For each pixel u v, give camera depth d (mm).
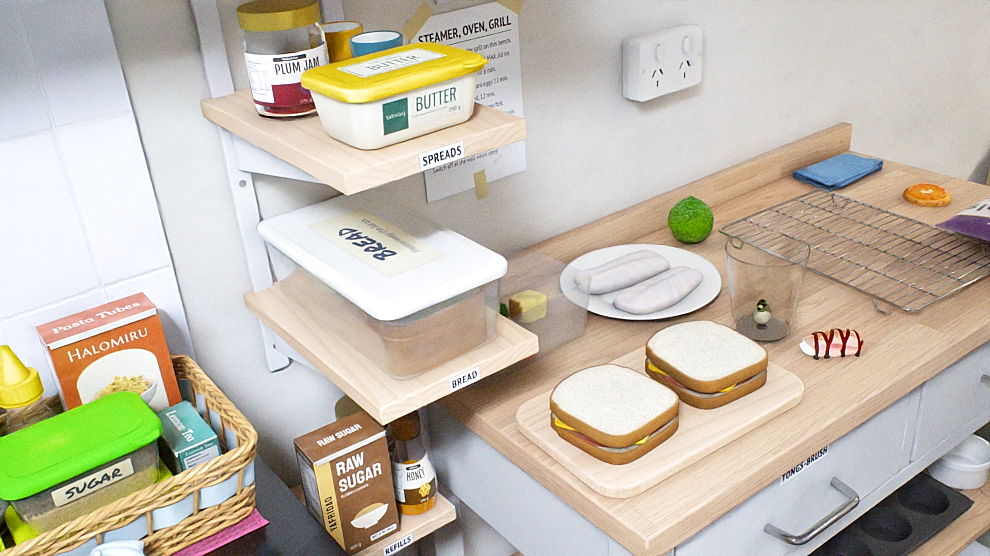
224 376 1024
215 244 967
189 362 926
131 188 889
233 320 1008
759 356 960
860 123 1603
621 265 1200
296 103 813
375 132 728
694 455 885
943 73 1708
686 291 1152
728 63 1350
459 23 1052
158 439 864
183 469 814
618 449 874
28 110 814
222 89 908
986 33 1750
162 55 873
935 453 1174
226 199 958
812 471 992
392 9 999
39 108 819
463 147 756
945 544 1338
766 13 1363
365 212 960
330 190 1026
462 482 1128
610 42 1201
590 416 889
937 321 1084
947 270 1188
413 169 735
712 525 906
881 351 1037
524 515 1027
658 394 913
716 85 1350
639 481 853
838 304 1133
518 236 1216
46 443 757
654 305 1115
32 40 798
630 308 1117
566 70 1172
